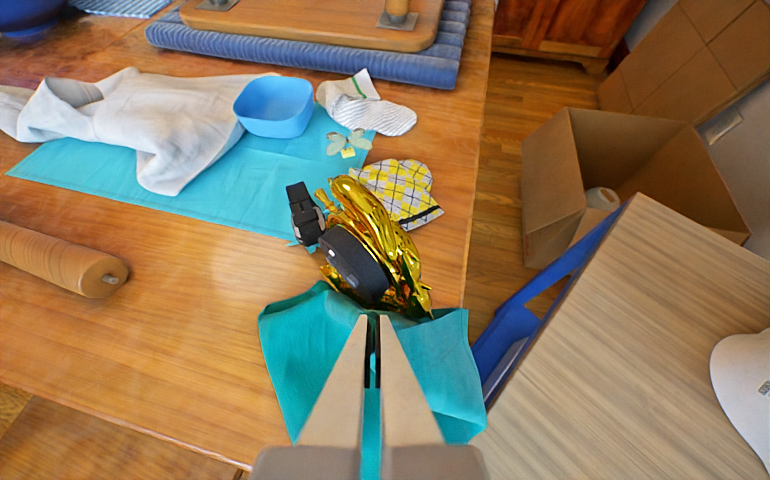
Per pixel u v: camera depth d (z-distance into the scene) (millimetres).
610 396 306
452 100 460
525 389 310
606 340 337
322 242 204
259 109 428
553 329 343
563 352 330
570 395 307
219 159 390
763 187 864
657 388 310
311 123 429
